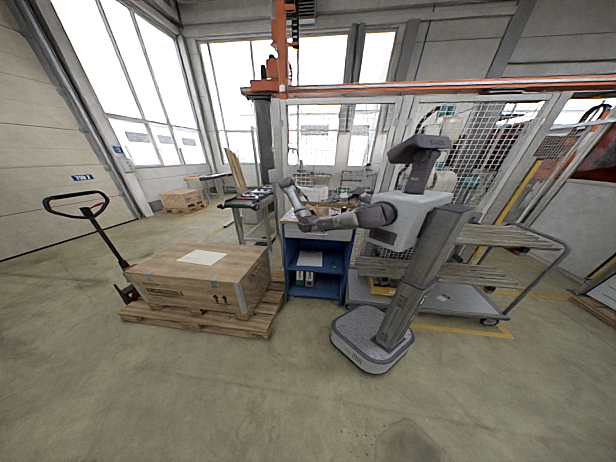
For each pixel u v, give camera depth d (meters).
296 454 0.928
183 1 4.456
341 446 0.955
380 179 1.658
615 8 3.734
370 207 0.698
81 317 1.682
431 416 1.070
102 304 1.829
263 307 1.649
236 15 4.395
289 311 1.775
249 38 4.718
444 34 4.198
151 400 1.124
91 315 1.704
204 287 1.338
